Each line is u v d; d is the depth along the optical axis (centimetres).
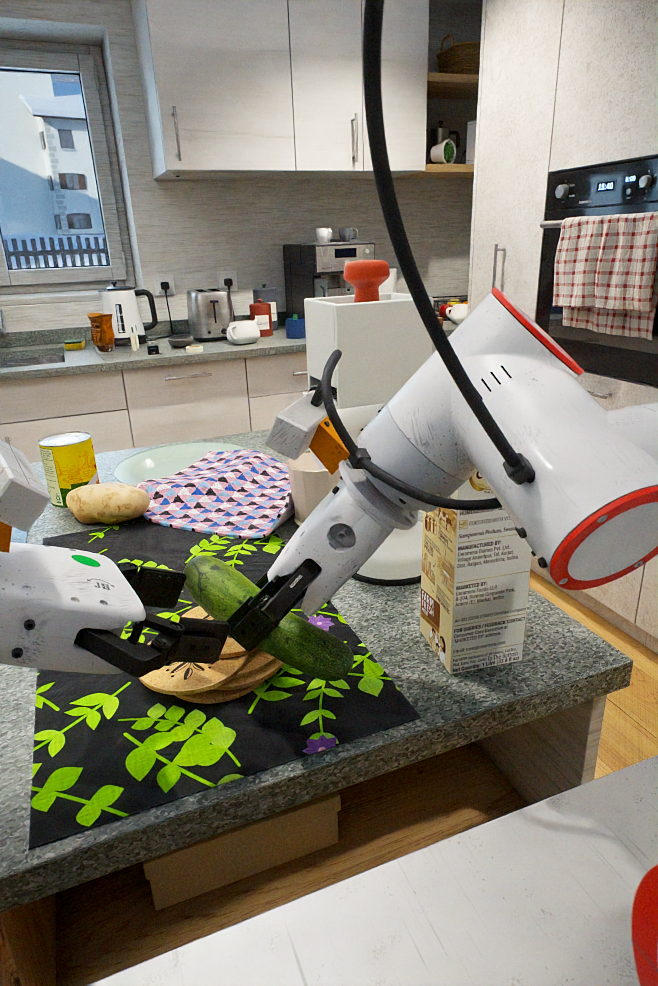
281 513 81.2
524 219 218.1
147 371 226.1
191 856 63.0
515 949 34.8
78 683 57.3
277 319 281.3
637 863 39.2
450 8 281.4
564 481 32.0
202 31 219.4
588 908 36.7
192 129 228.1
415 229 309.4
